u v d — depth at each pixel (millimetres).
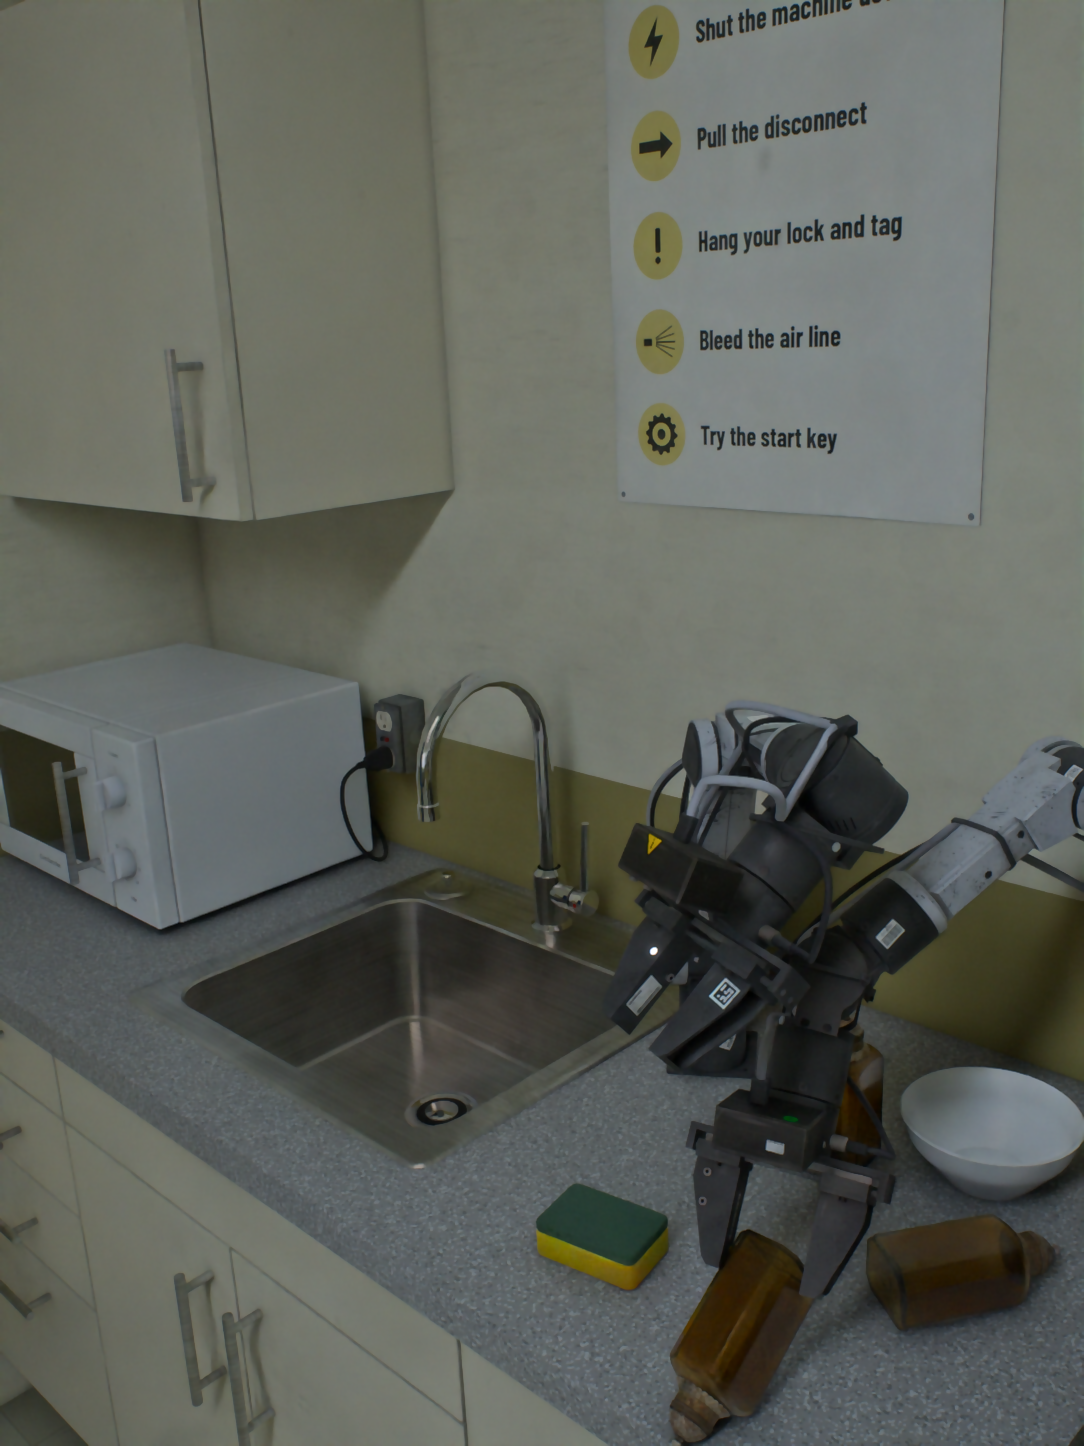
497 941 1734
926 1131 1217
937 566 1309
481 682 1550
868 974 975
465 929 1775
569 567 1654
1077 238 1146
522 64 1519
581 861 1653
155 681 1966
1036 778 1030
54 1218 1796
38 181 1676
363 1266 1164
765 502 1428
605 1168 1231
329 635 2038
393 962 1846
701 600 1523
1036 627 1254
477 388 1692
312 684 1906
